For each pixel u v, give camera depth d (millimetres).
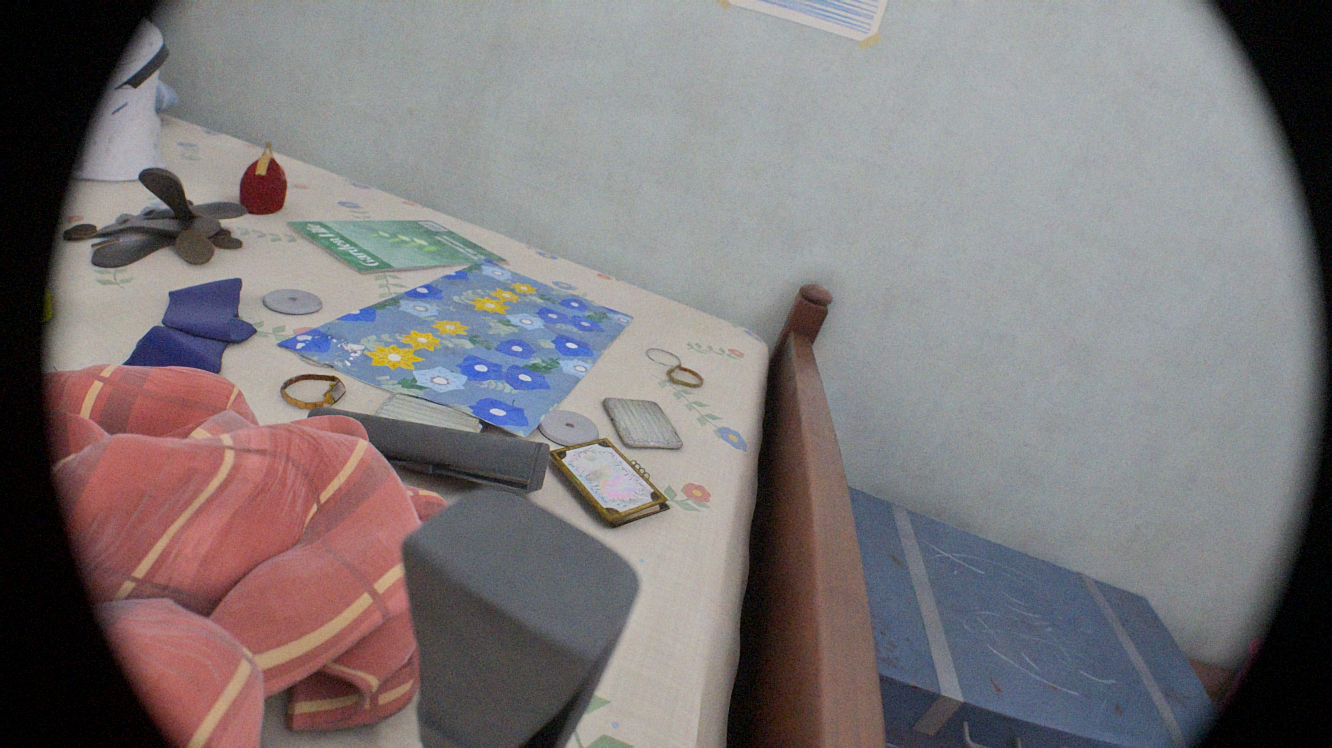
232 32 1127
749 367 871
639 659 335
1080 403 1083
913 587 827
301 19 1093
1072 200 964
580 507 445
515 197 1149
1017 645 771
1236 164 877
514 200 1152
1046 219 984
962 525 1221
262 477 245
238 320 494
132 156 701
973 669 699
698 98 1024
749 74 995
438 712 164
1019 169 965
